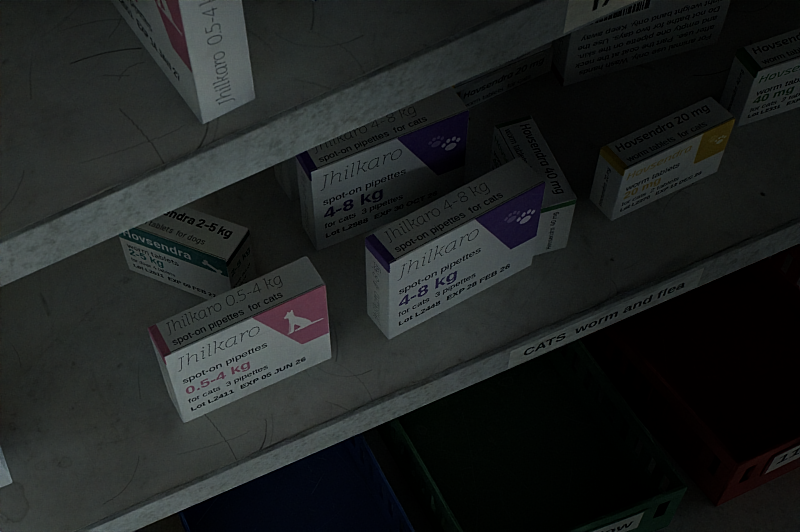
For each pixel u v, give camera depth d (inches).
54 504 26.88
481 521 38.27
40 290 30.28
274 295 24.64
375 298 26.12
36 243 17.99
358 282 27.78
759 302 39.60
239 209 29.89
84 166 18.16
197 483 26.15
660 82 28.41
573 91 28.98
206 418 26.97
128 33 19.46
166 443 26.91
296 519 40.06
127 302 29.32
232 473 26.27
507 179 24.57
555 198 25.38
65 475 27.20
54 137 18.67
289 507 40.36
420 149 26.43
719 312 39.81
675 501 34.98
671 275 25.63
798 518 35.77
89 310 29.51
